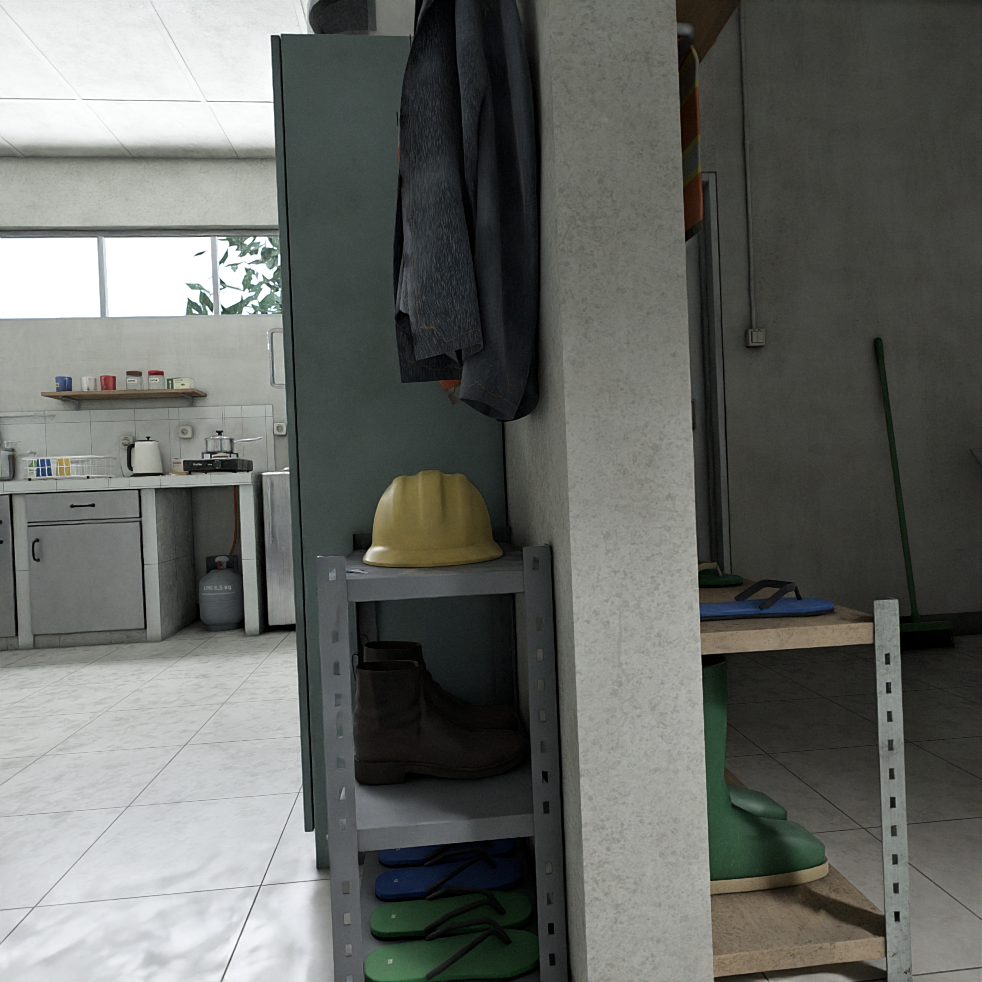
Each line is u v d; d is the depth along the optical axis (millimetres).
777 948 954
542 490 972
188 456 4118
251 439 3854
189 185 4122
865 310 2953
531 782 1004
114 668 3033
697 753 813
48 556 3495
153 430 4098
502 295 929
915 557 2979
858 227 2949
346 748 882
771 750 1838
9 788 1794
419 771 1020
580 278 798
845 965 1027
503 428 1404
